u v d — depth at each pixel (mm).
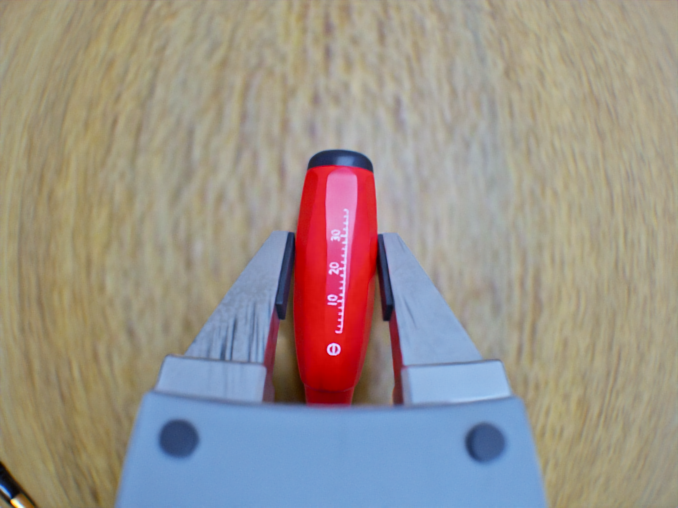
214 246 119
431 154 126
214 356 70
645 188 139
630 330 136
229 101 120
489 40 131
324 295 94
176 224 118
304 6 124
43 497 103
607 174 136
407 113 126
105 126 115
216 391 61
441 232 126
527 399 129
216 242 119
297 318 102
